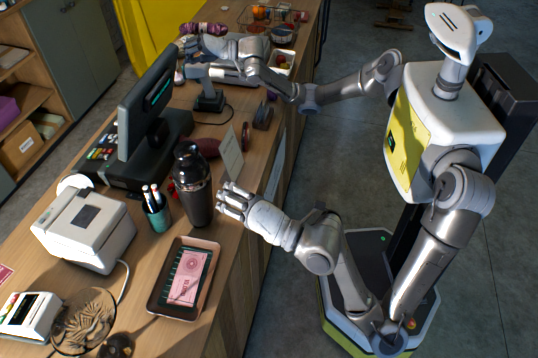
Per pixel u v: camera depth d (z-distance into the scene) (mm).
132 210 1046
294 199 2226
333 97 1293
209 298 872
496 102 872
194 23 1724
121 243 926
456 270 1912
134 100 886
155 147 1114
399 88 1026
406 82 955
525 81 859
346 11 3979
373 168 2403
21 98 2301
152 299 859
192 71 1243
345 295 839
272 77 1213
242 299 1311
